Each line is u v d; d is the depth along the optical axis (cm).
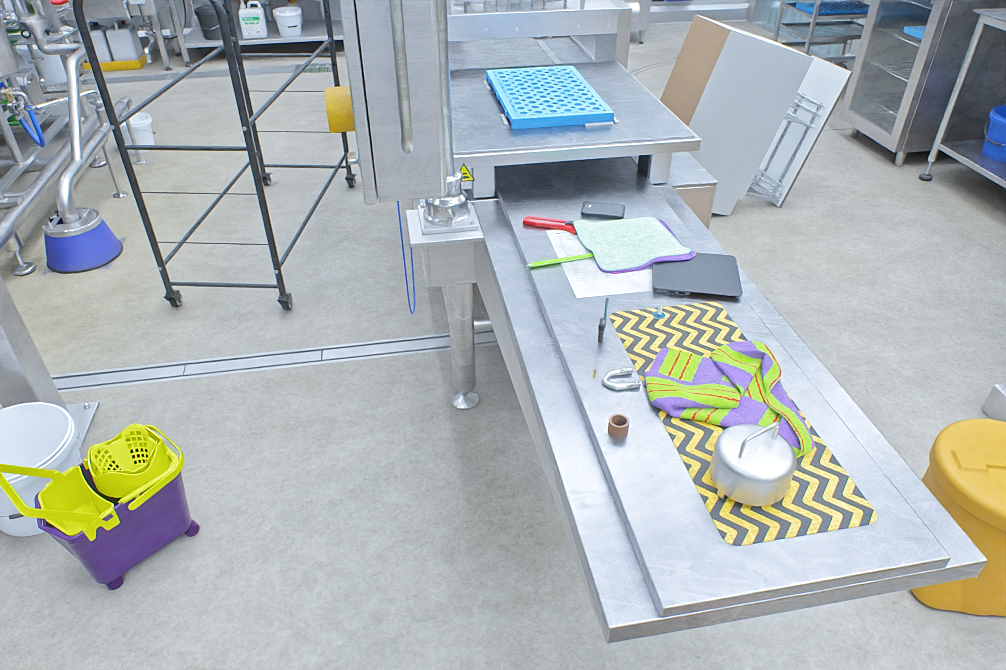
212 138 450.5
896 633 178.3
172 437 235.6
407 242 340.9
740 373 124.8
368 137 102.8
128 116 255.6
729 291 147.1
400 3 87.8
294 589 189.5
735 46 307.8
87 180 400.5
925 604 183.7
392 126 102.4
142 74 562.8
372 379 259.3
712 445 113.2
